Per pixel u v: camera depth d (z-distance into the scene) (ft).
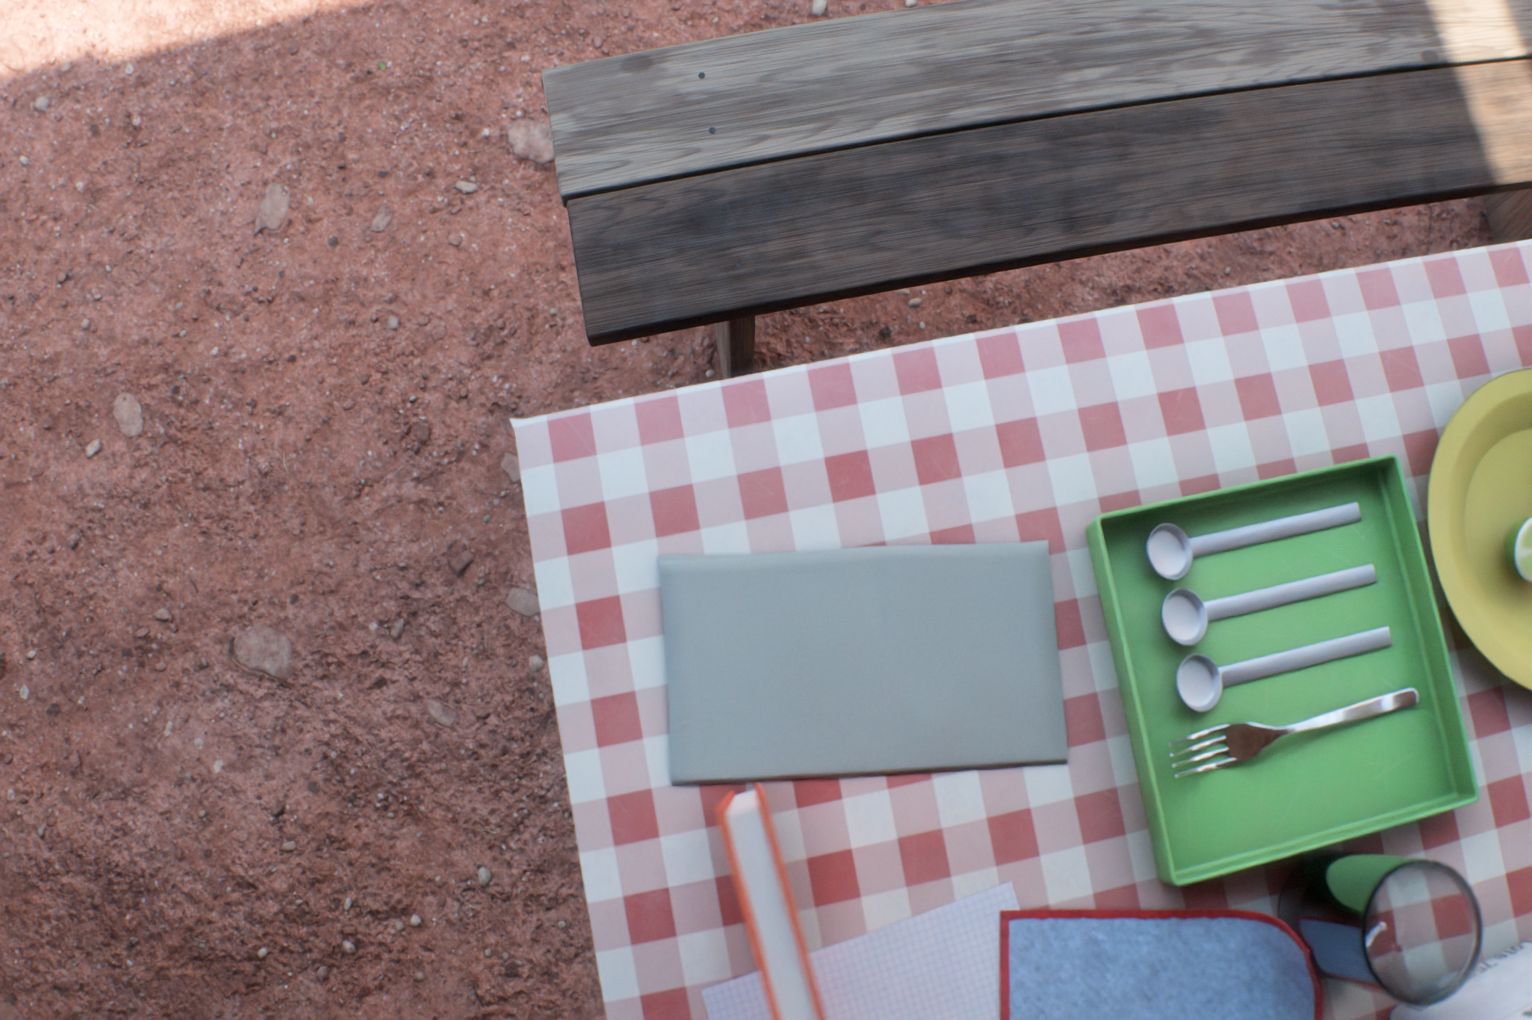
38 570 4.996
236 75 5.431
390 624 4.992
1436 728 2.556
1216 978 2.458
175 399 5.141
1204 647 2.578
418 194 5.338
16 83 5.411
